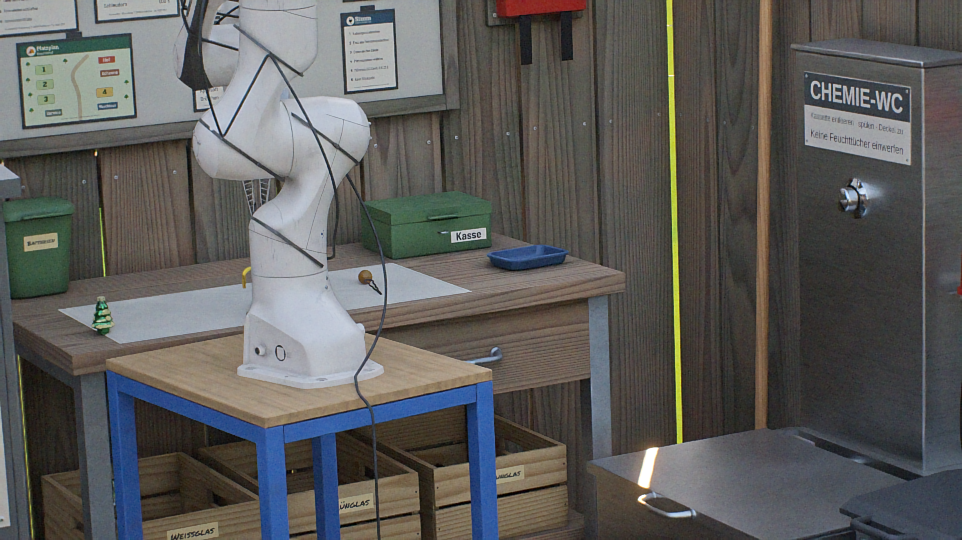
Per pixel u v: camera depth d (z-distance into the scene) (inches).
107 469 153.90
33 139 170.09
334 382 136.28
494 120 188.07
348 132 138.32
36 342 156.64
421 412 136.23
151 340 153.41
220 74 150.46
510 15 184.76
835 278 169.47
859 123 164.58
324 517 154.15
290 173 138.47
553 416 194.82
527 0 185.23
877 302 165.52
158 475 173.96
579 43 190.53
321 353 136.72
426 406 136.37
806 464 164.64
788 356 185.36
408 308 160.75
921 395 162.51
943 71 158.81
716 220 191.76
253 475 177.40
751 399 190.60
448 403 137.23
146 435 178.79
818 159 169.46
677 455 167.98
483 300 163.29
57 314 161.99
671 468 164.96
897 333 163.98
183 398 137.67
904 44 167.94
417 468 170.04
